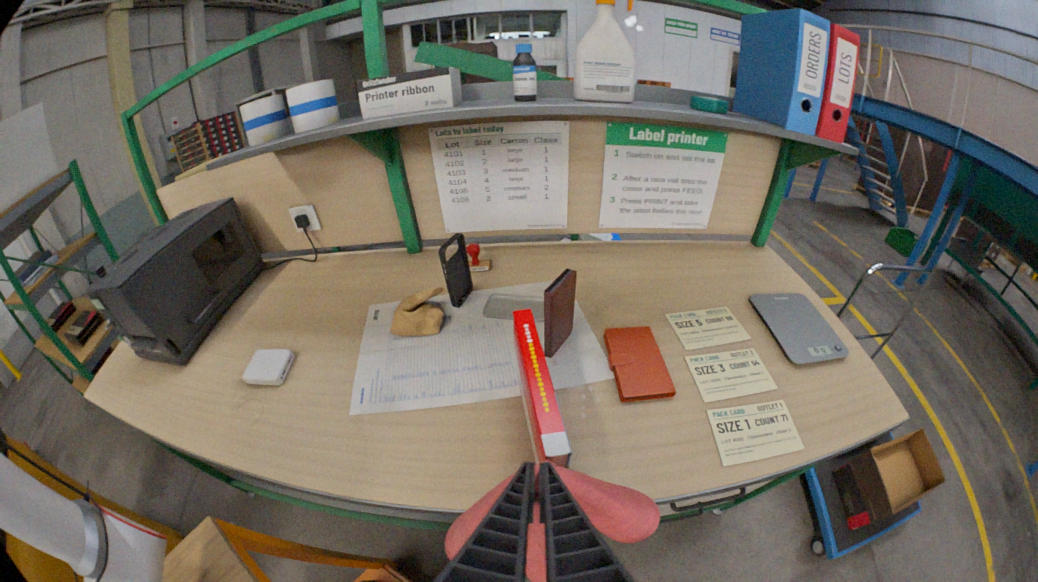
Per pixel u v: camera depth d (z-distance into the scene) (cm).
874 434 35.1
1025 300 157.4
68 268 47.6
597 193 78.0
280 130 50.7
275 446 38.6
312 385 49.4
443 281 74.4
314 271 79.9
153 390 42.0
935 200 381.5
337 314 65.2
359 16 879.3
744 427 41.5
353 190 74.1
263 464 35.5
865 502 60.5
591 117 65.1
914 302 86.3
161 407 39.1
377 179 72.8
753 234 86.7
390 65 1216.1
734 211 81.2
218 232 61.6
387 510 85.1
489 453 41.1
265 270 81.7
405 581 67.2
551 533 7.3
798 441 37.6
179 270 49.3
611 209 80.8
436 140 67.2
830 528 65.0
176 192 65.2
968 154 105.3
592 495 16.8
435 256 83.6
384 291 71.8
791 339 53.6
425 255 84.2
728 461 37.3
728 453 38.3
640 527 20.2
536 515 12.8
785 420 41.2
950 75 303.7
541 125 66.1
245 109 43.4
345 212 78.1
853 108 212.7
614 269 77.1
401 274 77.2
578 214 82.0
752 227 84.6
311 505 82.8
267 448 38.0
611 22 40.9
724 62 1054.1
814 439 37.4
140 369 45.9
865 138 733.6
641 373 49.9
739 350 54.4
